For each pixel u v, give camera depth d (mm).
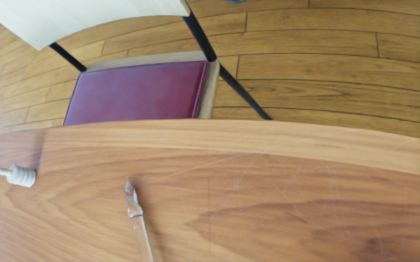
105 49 1335
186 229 206
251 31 932
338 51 759
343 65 752
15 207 323
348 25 732
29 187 311
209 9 1033
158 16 1174
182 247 207
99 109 650
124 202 238
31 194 308
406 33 617
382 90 685
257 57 918
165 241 215
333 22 762
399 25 627
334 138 156
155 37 1171
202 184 203
